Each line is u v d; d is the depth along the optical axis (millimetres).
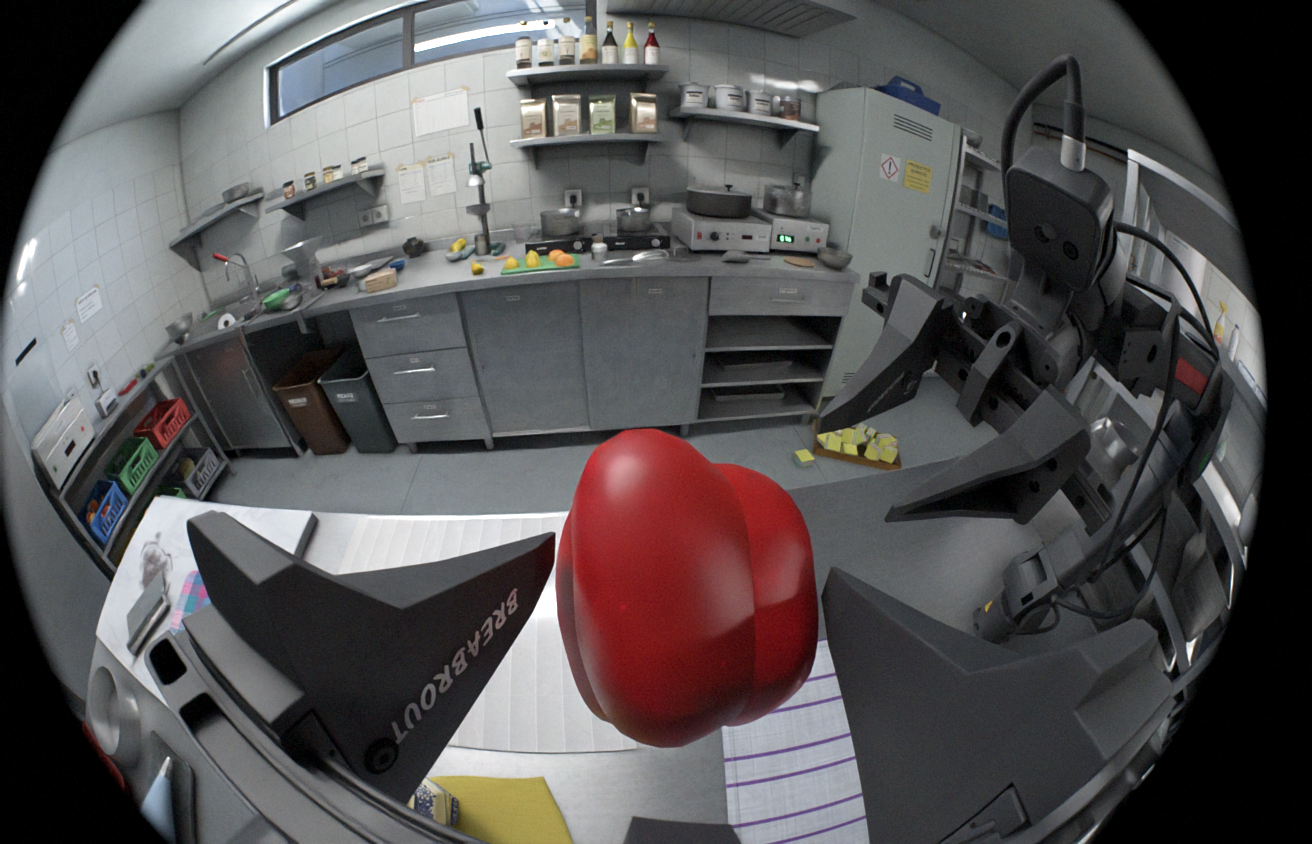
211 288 1625
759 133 1676
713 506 85
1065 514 476
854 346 1982
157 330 1171
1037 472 94
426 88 1345
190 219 1275
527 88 1448
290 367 1733
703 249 1555
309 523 443
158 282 1114
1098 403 1414
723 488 92
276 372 1605
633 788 237
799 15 1015
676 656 69
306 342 1887
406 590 54
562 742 272
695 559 77
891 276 1733
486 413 1774
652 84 1498
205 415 1499
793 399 2064
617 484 87
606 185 1807
